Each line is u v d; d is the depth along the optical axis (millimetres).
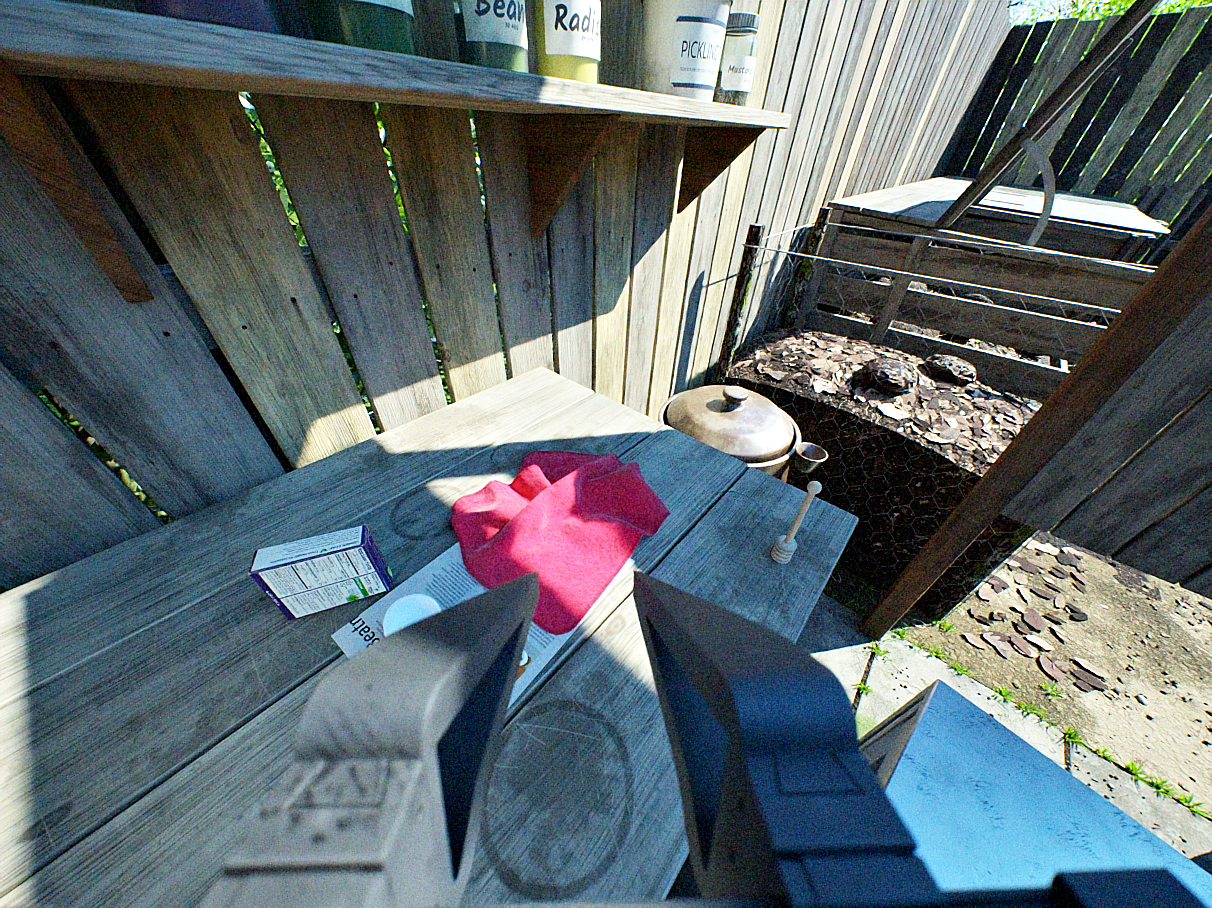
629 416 653
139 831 255
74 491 412
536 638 359
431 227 558
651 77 607
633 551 429
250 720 310
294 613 360
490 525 450
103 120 333
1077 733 1022
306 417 545
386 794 55
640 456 571
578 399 691
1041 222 1244
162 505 471
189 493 485
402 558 423
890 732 453
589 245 793
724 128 794
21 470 380
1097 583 1385
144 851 248
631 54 677
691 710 98
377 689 63
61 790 269
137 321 394
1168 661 1181
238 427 493
